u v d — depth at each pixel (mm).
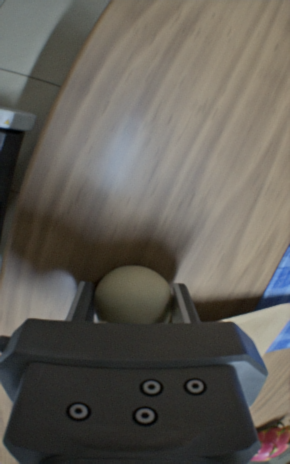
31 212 153
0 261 926
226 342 105
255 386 105
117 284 156
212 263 202
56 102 132
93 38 120
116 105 141
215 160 169
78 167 150
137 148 154
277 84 155
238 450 61
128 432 68
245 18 130
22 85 775
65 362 93
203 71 143
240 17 130
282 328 250
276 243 212
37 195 150
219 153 168
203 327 114
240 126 163
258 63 146
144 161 158
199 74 143
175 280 200
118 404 79
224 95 152
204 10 124
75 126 140
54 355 94
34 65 755
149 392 84
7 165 716
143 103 144
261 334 240
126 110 143
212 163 169
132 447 61
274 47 143
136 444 62
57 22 701
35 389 80
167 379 90
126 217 170
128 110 143
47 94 815
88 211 162
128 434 67
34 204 152
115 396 82
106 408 77
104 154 151
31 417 68
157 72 137
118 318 153
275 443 371
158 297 159
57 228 162
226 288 217
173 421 73
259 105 160
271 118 165
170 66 137
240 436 66
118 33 122
